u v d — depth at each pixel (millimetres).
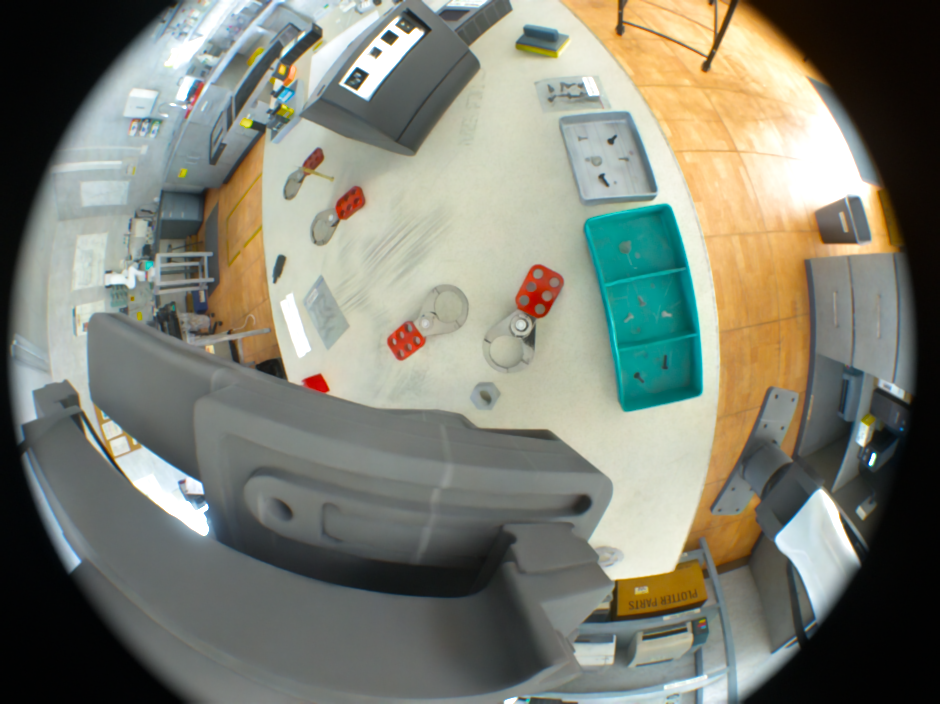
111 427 1187
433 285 312
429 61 151
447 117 257
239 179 1781
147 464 1595
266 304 1772
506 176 253
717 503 206
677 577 739
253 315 1899
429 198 291
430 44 135
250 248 1780
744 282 656
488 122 242
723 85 374
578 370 268
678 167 177
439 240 298
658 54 471
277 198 404
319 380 415
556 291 252
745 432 730
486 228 274
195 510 1700
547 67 193
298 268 404
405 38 125
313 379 406
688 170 654
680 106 557
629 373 244
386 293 340
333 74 136
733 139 488
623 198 200
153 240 1677
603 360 256
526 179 246
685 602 563
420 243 308
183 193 1899
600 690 387
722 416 782
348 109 154
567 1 488
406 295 329
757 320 653
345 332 383
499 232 270
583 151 211
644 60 526
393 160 297
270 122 323
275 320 460
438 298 313
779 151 356
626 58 562
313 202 365
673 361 222
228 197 1918
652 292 219
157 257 1489
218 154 670
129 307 1548
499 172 254
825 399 408
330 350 405
